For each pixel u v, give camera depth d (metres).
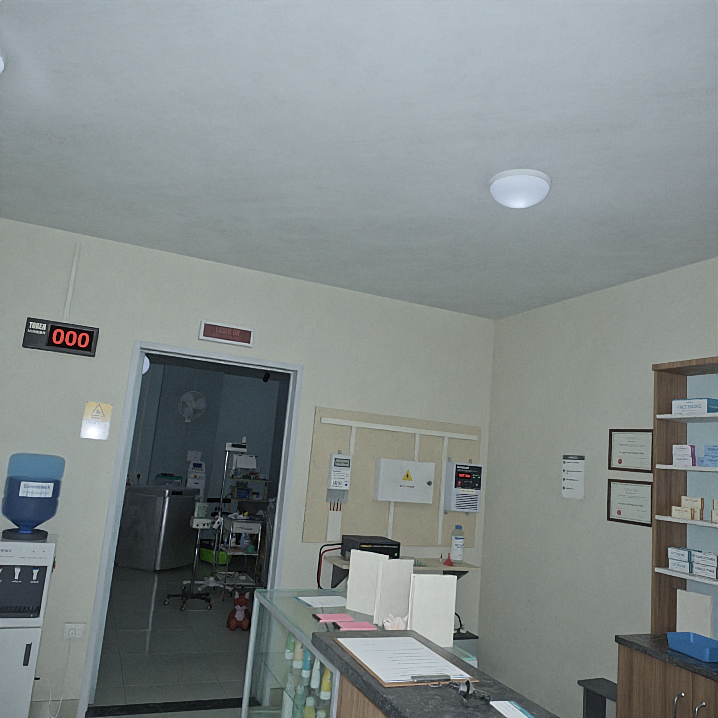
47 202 3.156
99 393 3.548
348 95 1.989
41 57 1.929
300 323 4.101
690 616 2.750
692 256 3.084
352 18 1.637
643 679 2.580
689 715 2.368
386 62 1.807
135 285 3.702
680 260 3.153
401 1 1.560
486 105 1.974
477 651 4.327
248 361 3.919
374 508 4.138
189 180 2.741
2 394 3.348
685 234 2.826
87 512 3.448
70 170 2.746
